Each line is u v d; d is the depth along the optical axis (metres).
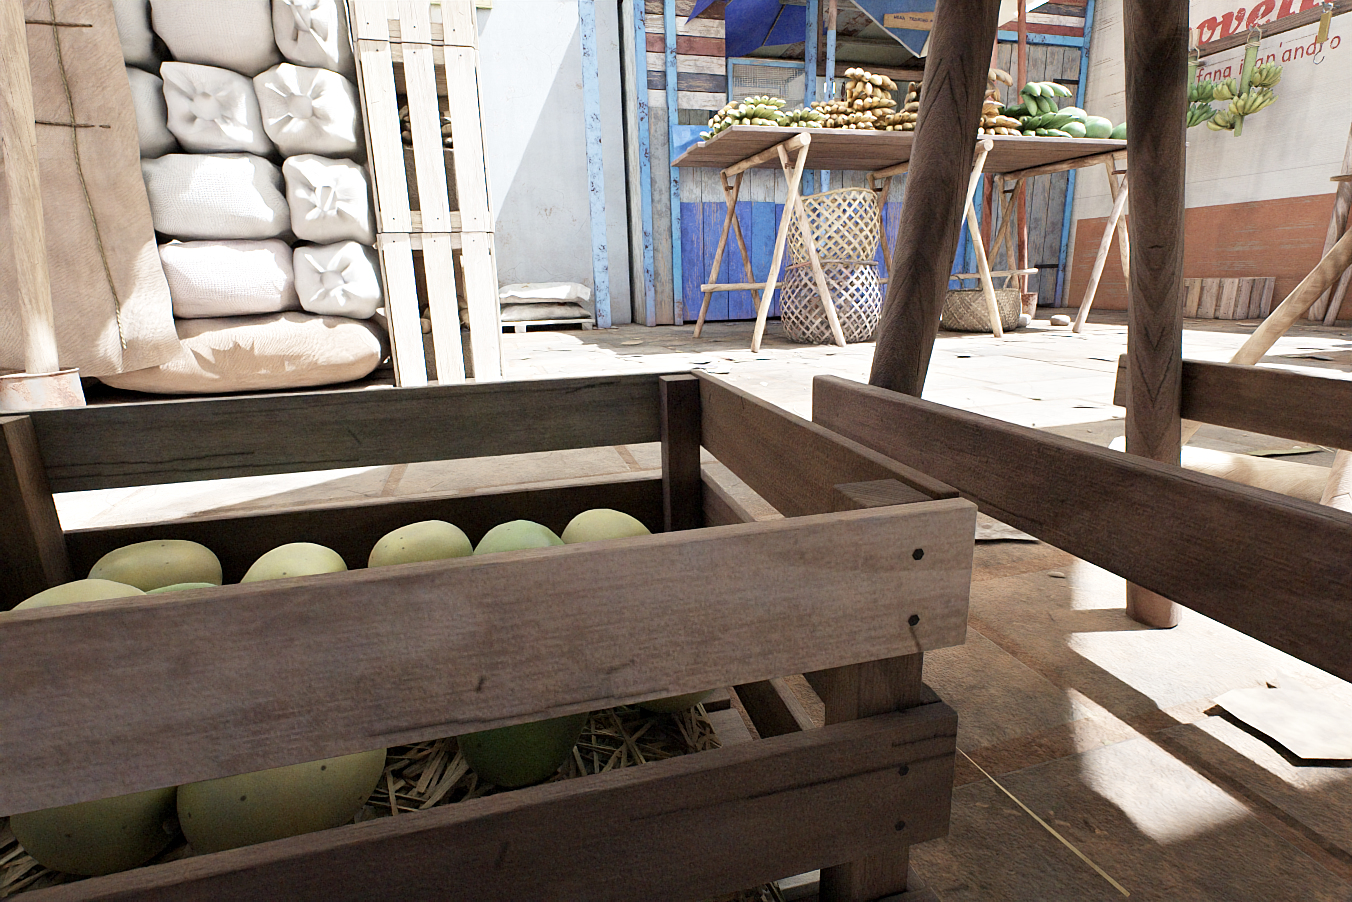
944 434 0.383
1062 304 5.587
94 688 0.162
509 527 0.419
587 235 4.802
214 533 0.466
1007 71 4.967
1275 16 3.943
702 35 4.350
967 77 0.439
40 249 1.375
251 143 1.672
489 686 0.188
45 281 1.392
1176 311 0.540
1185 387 0.563
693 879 0.223
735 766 0.216
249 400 0.452
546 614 0.187
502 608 0.184
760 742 0.225
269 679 0.172
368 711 0.181
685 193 4.583
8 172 1.326
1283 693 0.516
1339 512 0.215
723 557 0.197
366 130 1.757
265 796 0.237
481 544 0.420
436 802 0.282
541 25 4.412
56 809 0.219
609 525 0.437
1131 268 0.549
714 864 0.224
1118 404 0.625
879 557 0.211
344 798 0.253
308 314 1.873
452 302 1.892
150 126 1.599
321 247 1.799
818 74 4.813
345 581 0.172
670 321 4.684
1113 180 3.355
